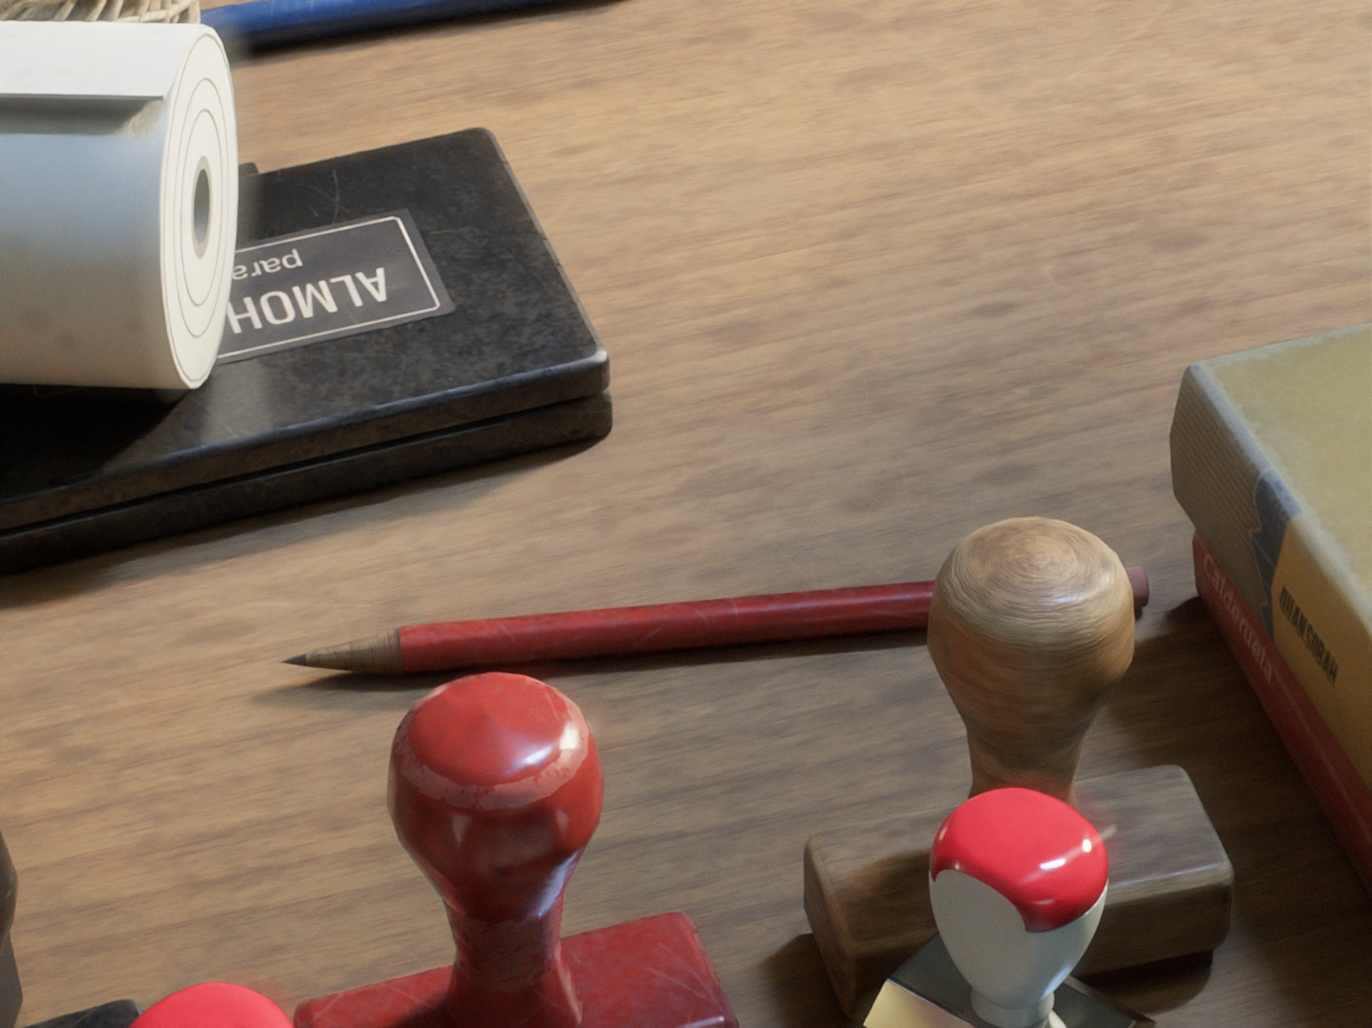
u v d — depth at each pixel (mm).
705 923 547
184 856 554
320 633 591
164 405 606
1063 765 511
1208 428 561
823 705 581
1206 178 687
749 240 670
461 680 478
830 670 587
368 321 623
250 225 643
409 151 660
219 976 537
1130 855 530
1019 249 669
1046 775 511
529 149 689
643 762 571
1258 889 554
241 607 595
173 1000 435
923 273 663
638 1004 507
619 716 579
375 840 558
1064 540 498
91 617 593
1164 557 609
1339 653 532
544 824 467
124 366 585
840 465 624
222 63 607
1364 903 552
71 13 644
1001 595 491
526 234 642
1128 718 581
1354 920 550
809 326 652
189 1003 434
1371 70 714
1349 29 725
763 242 669
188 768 568
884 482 621
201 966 538
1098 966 532
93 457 596
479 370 614
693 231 671
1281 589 546
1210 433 561
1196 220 677
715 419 632
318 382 611
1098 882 457
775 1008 535
